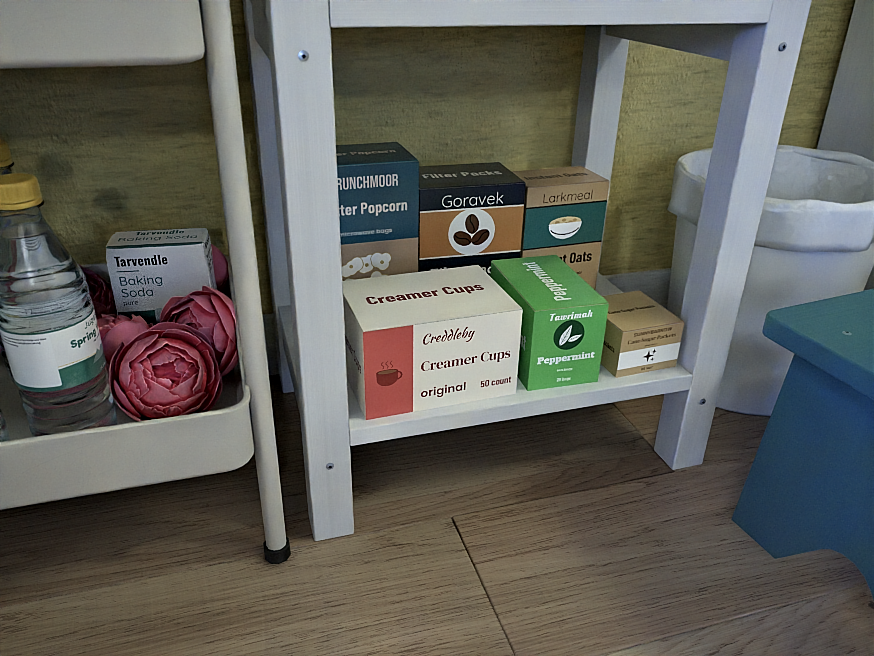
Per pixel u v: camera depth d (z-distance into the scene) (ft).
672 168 3.201
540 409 2.215
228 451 1.796
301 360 1.894
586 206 2.689
